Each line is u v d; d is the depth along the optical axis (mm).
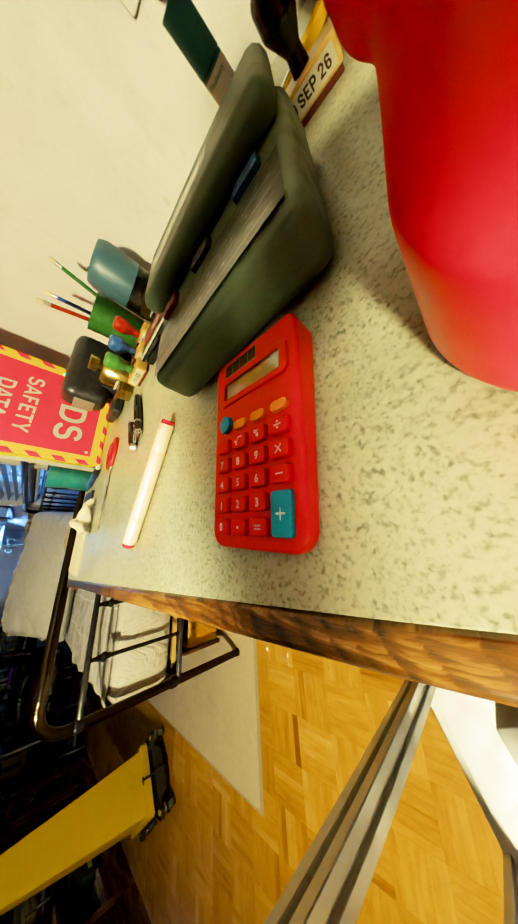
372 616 73
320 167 146
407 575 68
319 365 111
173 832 1194
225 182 130
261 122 111
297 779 797
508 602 53
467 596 58
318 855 216
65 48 252
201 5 238
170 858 1169
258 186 110
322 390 107
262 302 126
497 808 394
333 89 154
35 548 1548
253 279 115
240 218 118
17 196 359
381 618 71
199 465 181
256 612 108
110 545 335
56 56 256
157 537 213
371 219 106
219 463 132
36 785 2030
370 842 232
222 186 131
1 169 331
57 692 1973
